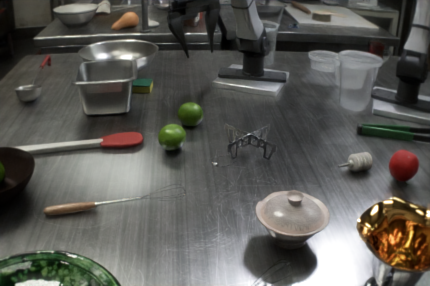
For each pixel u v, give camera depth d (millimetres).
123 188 803
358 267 634
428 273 618
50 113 1087
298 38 1769
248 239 690
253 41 1192
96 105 1051
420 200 792
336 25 1880
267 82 1269
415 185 838
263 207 675
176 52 1574
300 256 656
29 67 1418
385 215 587
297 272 626
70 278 563
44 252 586
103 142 929
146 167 871
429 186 836
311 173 870
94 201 764
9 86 1258
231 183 831
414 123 1105
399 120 1117
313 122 1082
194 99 1185
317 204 692
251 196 795
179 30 819
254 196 795
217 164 878
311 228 633
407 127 1035
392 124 1092
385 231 587
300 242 651
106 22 1837
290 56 1578
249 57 1255
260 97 1213
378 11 2780
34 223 699
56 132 994
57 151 912
